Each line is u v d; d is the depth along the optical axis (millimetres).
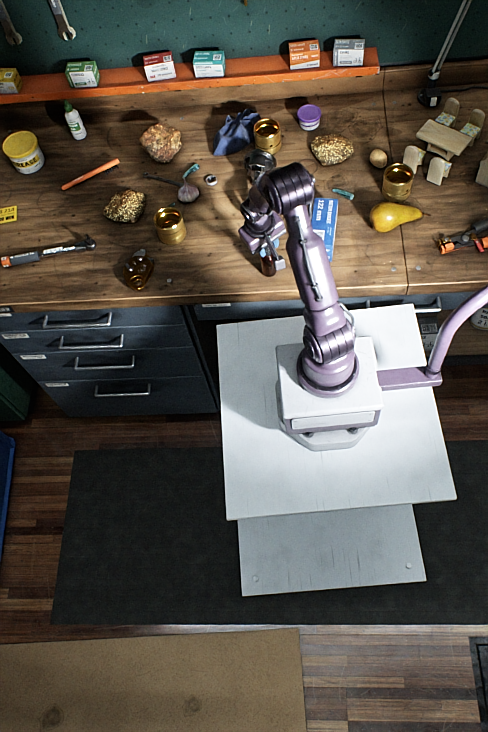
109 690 1993
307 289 1083
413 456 1386
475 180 1653
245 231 1394
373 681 1935
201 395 2165
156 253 1647
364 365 1306
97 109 1907
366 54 1707
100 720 1957
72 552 2207
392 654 1964
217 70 1704
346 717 1899
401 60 1755
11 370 2283
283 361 1329
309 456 1409
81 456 2372
